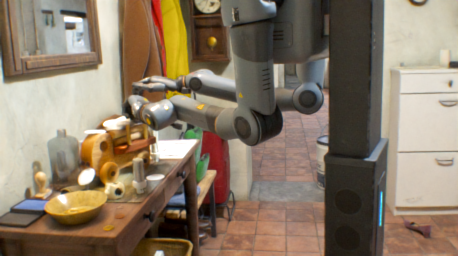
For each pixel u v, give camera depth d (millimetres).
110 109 1712
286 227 2632
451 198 2613
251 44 761
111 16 1735
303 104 1131
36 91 1203
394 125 2682
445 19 2629
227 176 2763
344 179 867
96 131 1224
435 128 2542
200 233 2204
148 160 1365
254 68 779
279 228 2617
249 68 781
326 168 882
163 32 2068
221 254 2328
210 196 2487
